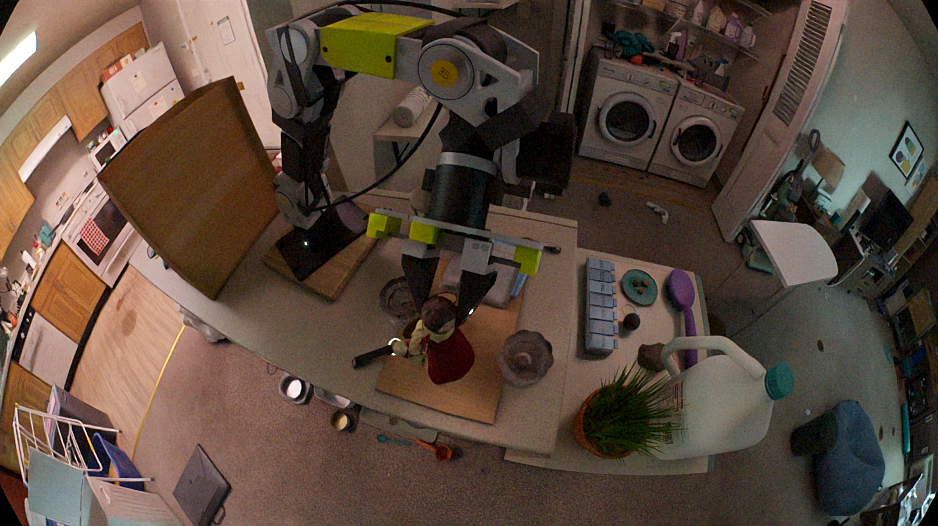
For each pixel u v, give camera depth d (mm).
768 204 1570
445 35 164
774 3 786
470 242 250
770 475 737
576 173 2126
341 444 1068
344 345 417
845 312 1192
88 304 1176
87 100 810
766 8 900
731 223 1618
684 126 1684
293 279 480
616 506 867
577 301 567
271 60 384
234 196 467
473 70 170
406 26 184
